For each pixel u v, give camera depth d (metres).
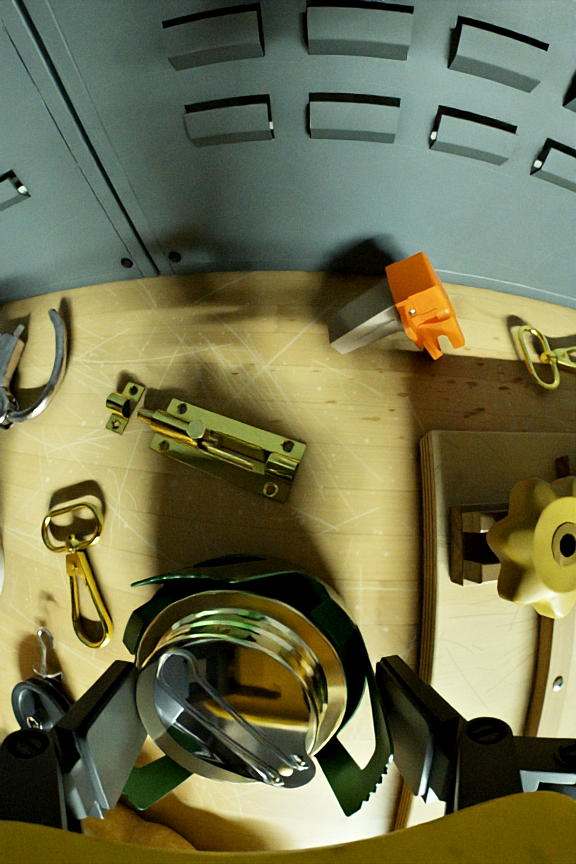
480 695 0.088
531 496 0.070
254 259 0.172
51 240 0.142
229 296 0.177
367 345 0.162
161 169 0.111
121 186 0.116
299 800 0.085
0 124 0.062
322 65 0.067
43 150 0.084
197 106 0.126
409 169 0.108
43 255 0.153
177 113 0.084
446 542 0.112
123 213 0.134
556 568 0.062
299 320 0.169
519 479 0.118
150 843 0.054
